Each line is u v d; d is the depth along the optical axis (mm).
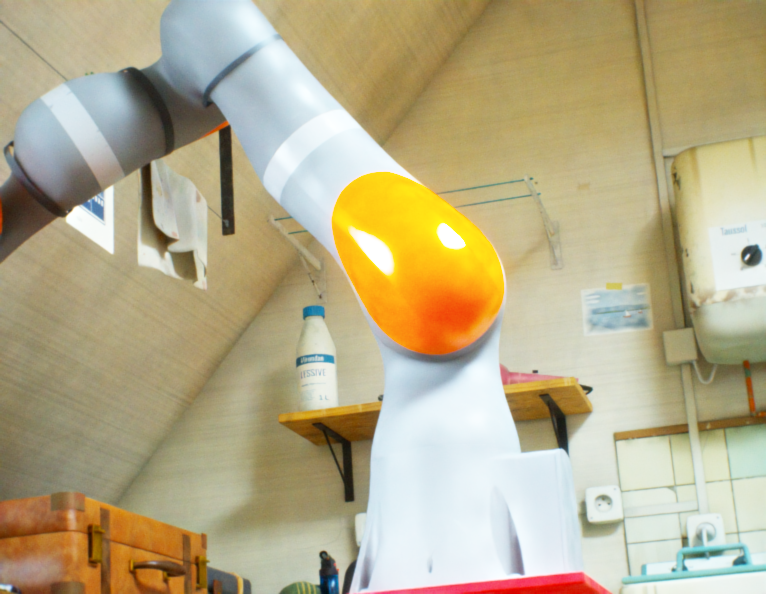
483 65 3474
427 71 3455
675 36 3365
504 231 3350
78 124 1775
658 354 3181
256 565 3295
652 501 3095
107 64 2506
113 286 2903
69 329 2864
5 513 2163
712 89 3308
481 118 3439
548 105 3403
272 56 1772
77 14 2376
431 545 1564
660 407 3150
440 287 1626
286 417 3090
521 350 3265
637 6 3398
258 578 3286
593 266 3272
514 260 3325
